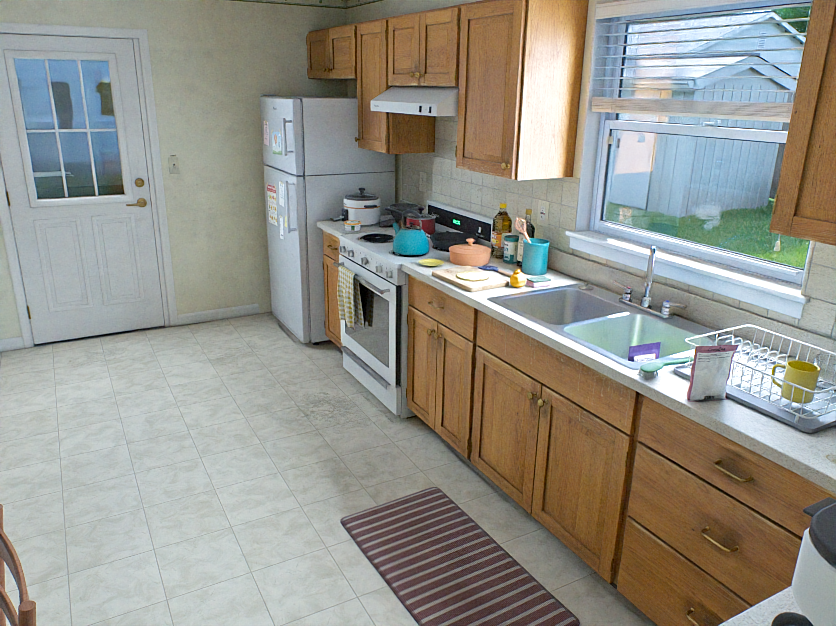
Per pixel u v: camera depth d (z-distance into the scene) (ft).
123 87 14.426
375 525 9.043
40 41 13.472
